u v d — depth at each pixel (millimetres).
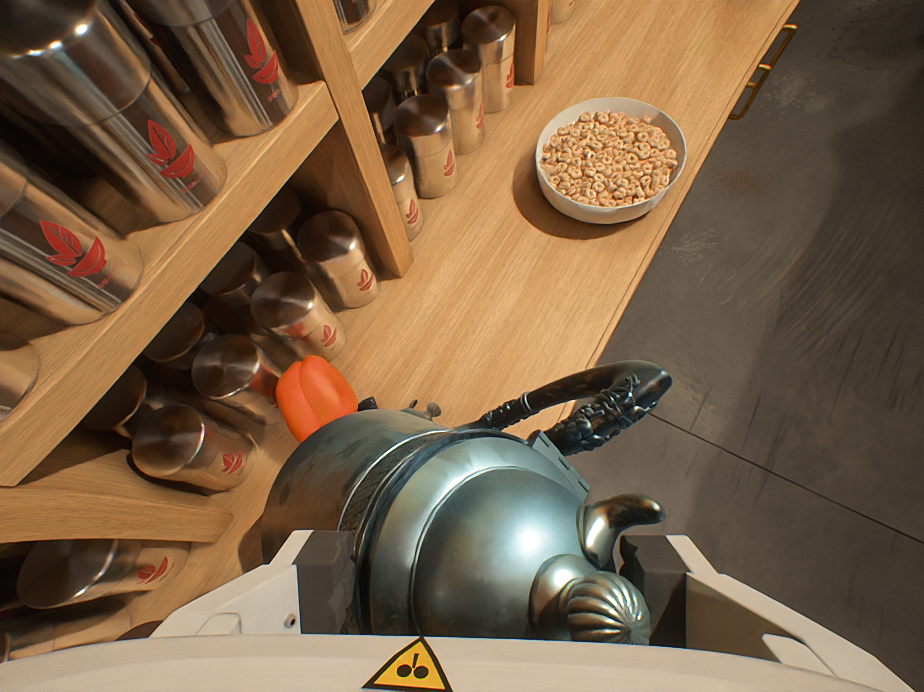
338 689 66
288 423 482
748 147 1488
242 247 527
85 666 75
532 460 146
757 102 1548
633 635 94
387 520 128
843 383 1190
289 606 109
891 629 1018
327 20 341
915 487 1099
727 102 654
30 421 288
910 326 1228
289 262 583
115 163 280
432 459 136
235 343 481
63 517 336
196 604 96
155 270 312
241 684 68
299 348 530
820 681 70
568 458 1195
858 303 1262
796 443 1149
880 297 1262
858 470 1117
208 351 481
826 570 1053
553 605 105
